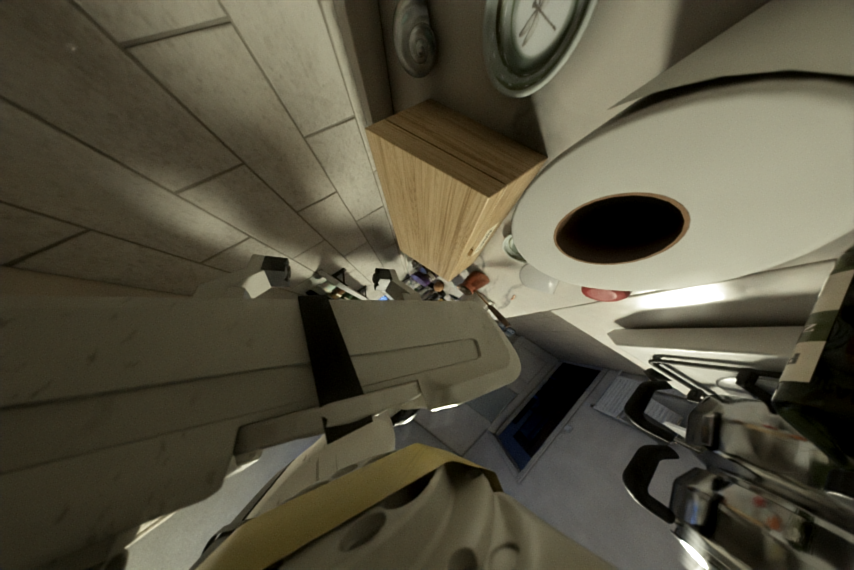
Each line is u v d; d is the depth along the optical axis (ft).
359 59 0.725
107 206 0.649
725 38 0.199
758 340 0.716
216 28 0.530
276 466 3.838
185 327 0.179
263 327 0.208
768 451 0.610
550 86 0.572
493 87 0.653
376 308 0.297
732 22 0.363
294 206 1.079
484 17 0.498
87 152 0.549
